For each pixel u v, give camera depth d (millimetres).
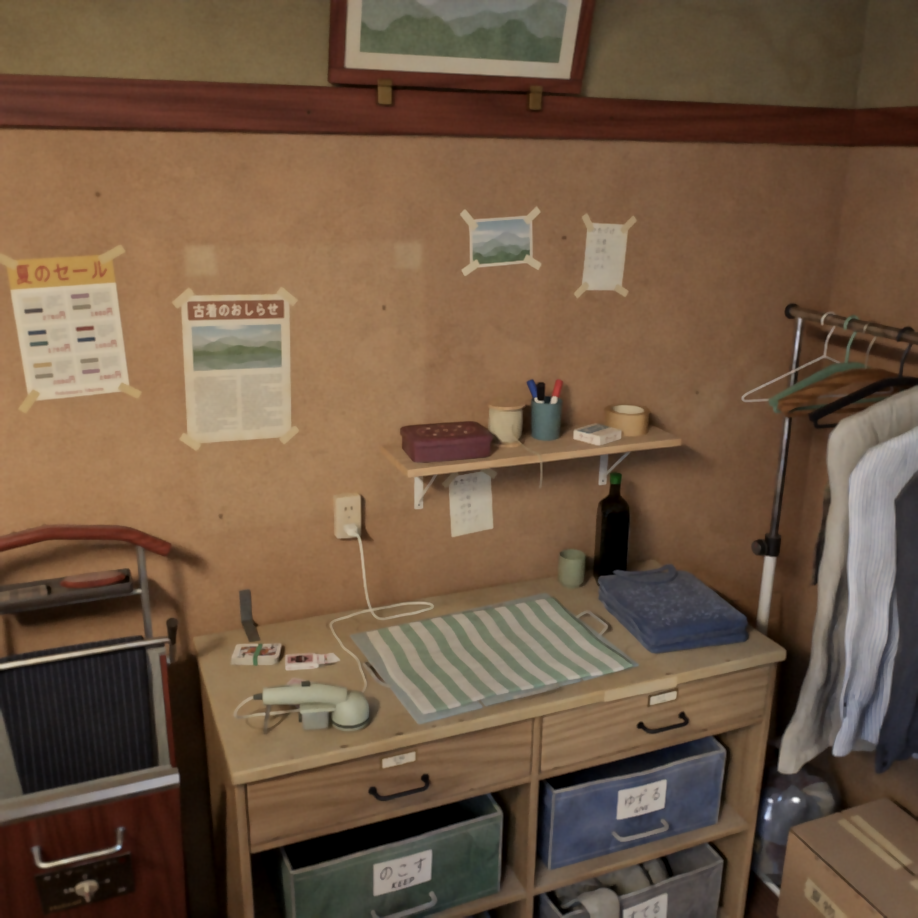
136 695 1775
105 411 1816
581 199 2072
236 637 1983
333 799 1653
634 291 2191
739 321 2331
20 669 1688
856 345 2356
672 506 2419
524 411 2171
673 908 2086
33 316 1718
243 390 1905
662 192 2144
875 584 1753
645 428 2159
